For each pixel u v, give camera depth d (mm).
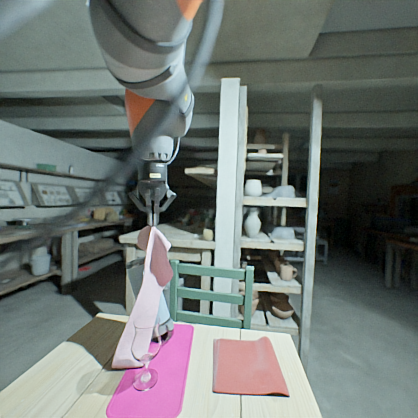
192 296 964
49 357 521
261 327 1399
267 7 1353
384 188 4557
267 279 2134
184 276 1796
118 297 2340
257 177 2742
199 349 567
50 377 464
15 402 406
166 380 463
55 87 2118
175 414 391
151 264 562
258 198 1384
